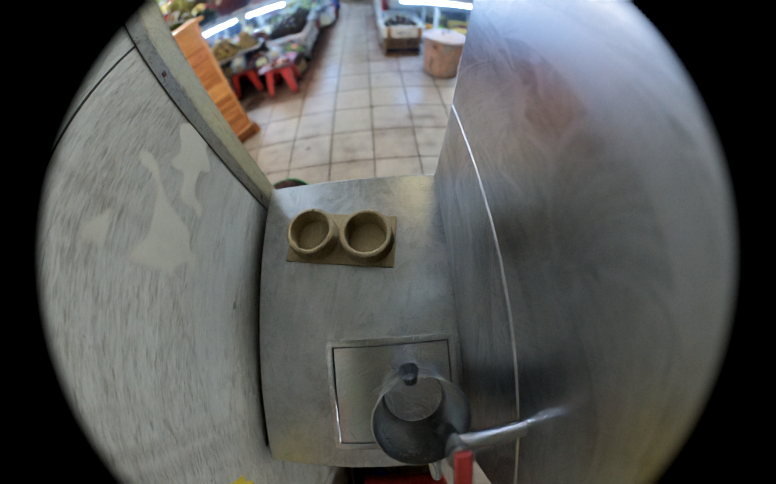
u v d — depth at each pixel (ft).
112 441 0.215
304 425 1.125
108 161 0.377
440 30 4.963
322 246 1.329
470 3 4.432
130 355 0.451
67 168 0.197
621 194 0.249
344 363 1.203
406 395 1.129
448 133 1.128
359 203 1.559
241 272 1.313
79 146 0.226
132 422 0.346
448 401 1.004
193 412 0.675
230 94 3.951
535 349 0.528
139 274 0.560
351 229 1.453
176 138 0.716
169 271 0.723
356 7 9.228
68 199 0.227
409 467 3.018
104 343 0.349
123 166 0.453
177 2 2.939
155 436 0.419
